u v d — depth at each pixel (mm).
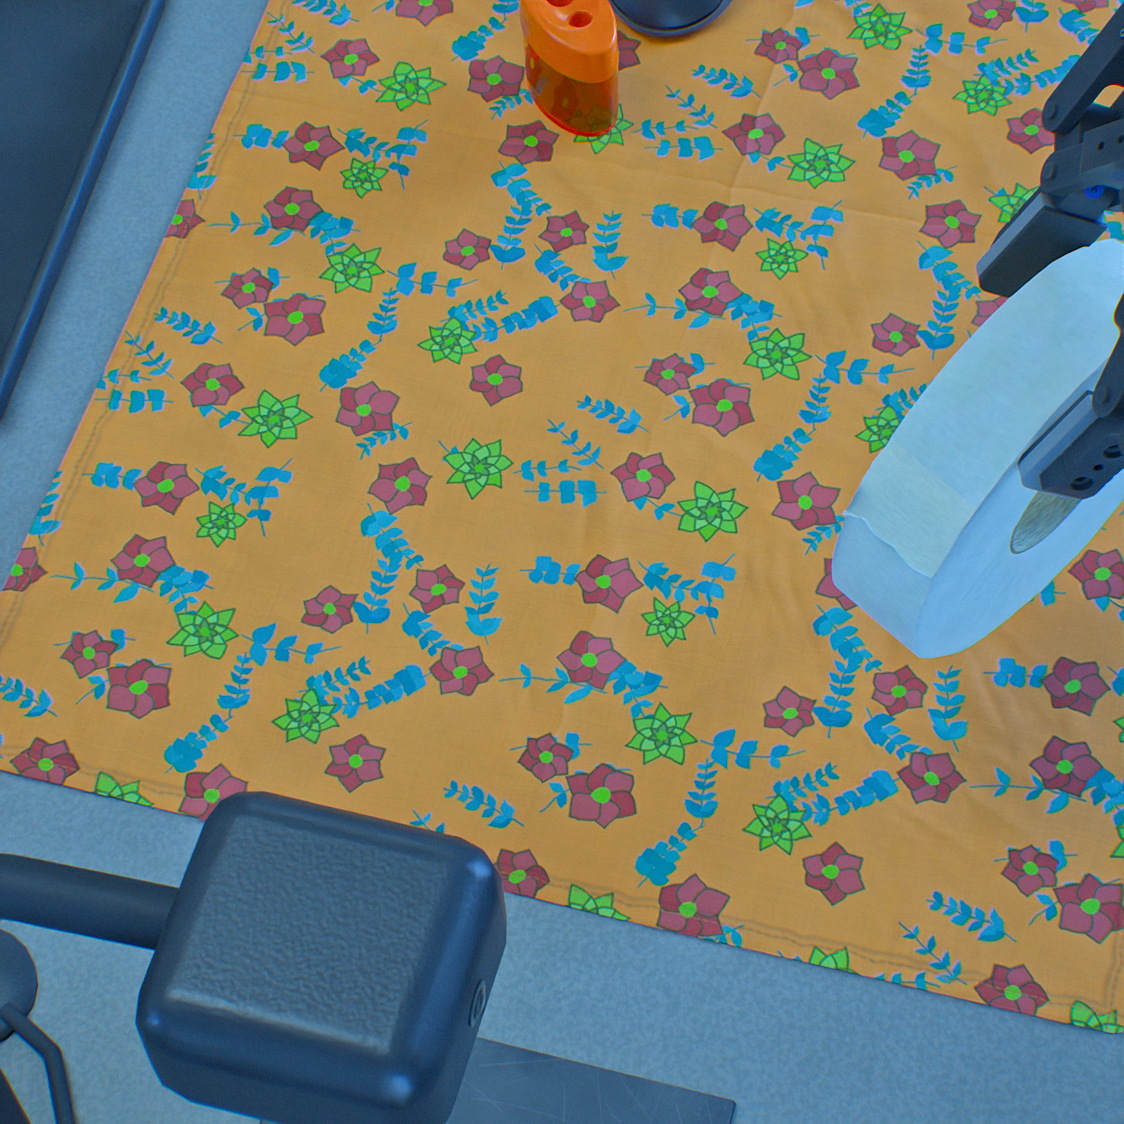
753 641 1030
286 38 1186
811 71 1165
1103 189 873
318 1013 650
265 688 1029
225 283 1122
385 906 663
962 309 1101
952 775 1000
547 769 1008
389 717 1021
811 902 978
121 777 1013
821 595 1039
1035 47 1168
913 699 1016
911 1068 947
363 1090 646
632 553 1051
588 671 1027
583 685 1024
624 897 982
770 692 1020
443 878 666
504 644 1034
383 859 669
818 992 962
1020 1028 952
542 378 1093
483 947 668
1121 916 971
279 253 1129
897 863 984
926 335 1096
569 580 1046
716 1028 957
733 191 1134
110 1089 954
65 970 977
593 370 1094
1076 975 960
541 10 1120
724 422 1079
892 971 964
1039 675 1019
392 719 1020
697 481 1066
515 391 1090
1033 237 883
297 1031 649
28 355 1110
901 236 1120
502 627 1038
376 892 664
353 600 1046
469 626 1038
